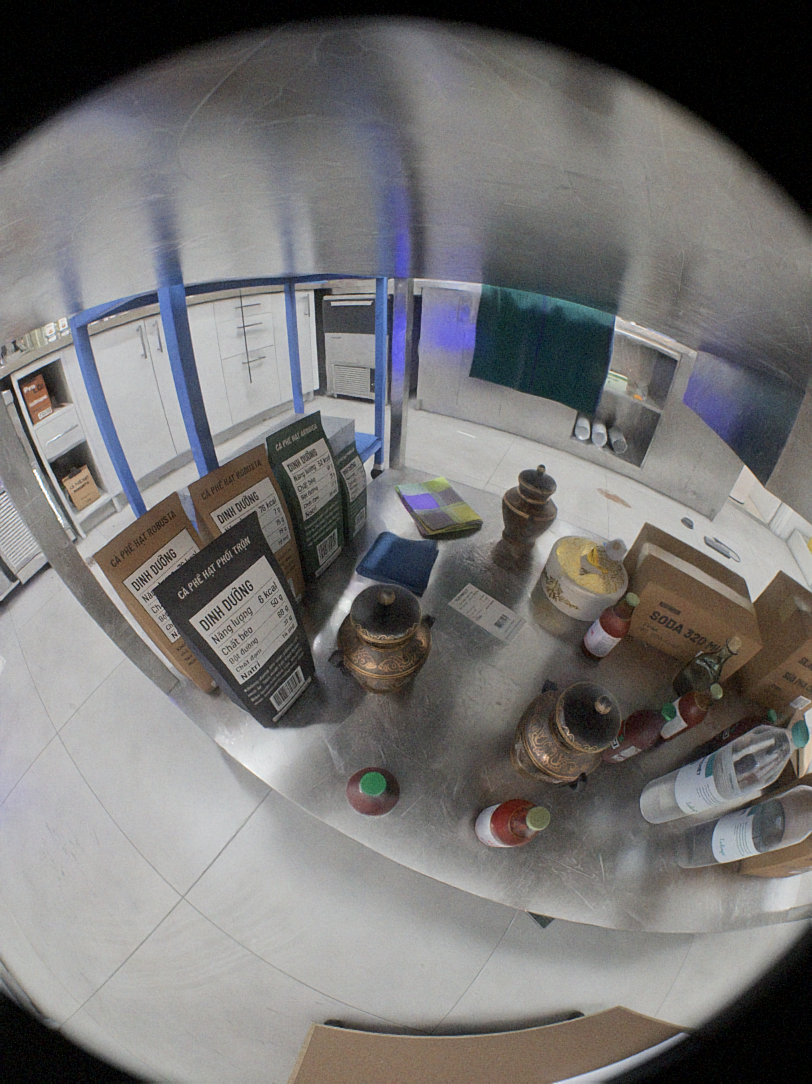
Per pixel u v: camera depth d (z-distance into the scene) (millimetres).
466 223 130
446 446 1741
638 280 141
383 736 498
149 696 750
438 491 965
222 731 490
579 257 145
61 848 395
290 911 427
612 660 577
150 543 375
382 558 759
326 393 2445
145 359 1119
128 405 1164
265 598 381
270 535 523
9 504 799
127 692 749
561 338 630
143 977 218
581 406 712
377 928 408
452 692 551
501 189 69
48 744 587
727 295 70
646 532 634
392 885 479
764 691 407
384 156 52
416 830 391
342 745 487
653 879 261
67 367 815
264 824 563
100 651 830
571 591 625
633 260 103
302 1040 178
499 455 1697
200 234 117
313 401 2300
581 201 58
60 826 437
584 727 317
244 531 350
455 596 700
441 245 212
